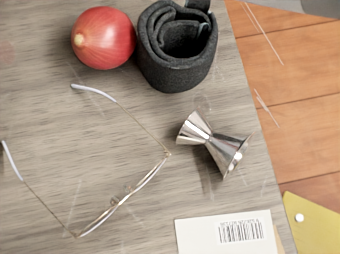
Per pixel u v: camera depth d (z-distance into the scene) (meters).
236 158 0.840
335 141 1.818
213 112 0.865
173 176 0.834
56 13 0.891
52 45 0.876
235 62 0.889
